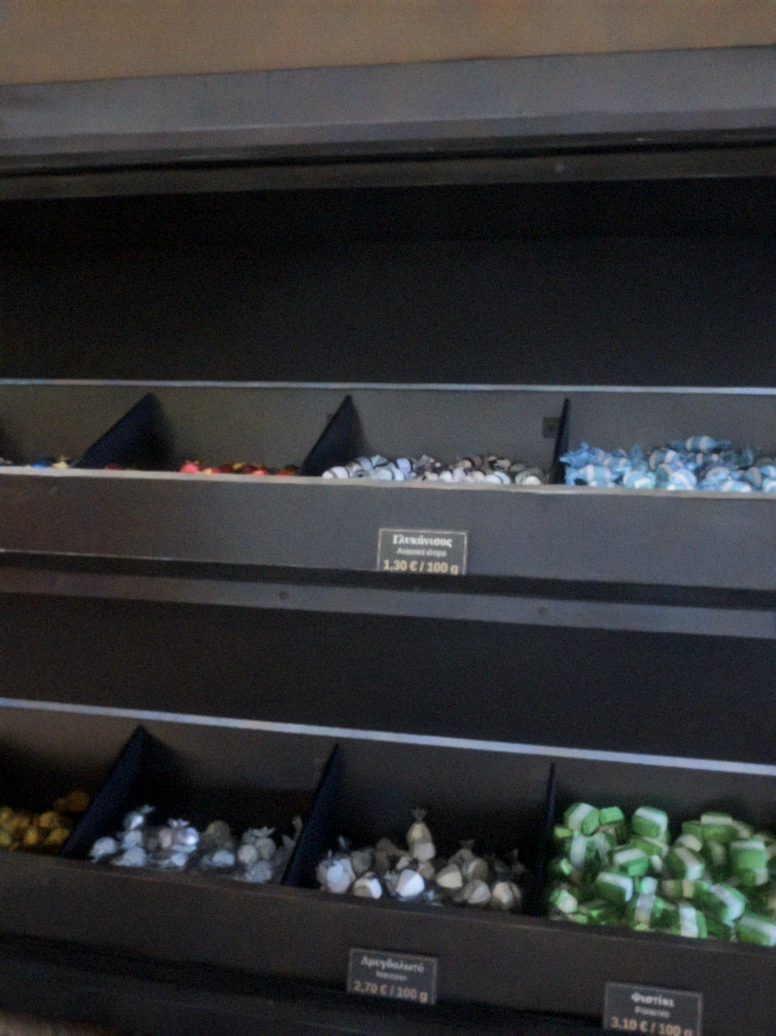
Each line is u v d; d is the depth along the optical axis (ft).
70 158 3.006
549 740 3.399
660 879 3.061
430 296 3.456
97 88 2.506
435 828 3.452
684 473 2.825
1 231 3.518
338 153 2.828
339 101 2.380
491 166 2.777
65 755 3.750
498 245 3.403
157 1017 3.045
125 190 3.014
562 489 2.763
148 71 2.449
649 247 3.297
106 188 3.027
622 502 2.719
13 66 2.444
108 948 3.075
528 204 2.972
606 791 3.326
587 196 2.871
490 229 3.272
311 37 2.233
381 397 3.463
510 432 3.371
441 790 3.445
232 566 2.920
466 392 3.400
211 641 3.654
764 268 3.221
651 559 2.706
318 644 3.567
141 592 3.028
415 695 3.495
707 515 2.672
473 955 2.831
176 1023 3.032
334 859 3.080
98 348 3.728
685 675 3.299
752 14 2.052
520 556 2.781
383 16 2.122
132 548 3.031
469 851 3.335
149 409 3.633
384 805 3.490
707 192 2.791
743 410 3.209
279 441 3.546
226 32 2.222
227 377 3.621
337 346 3.531
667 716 3.314
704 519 2.674
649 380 3.305
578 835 3.181
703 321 3.265
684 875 2.966
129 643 3.724
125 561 2.993
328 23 2.163
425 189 2.859
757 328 3.230
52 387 3.732
